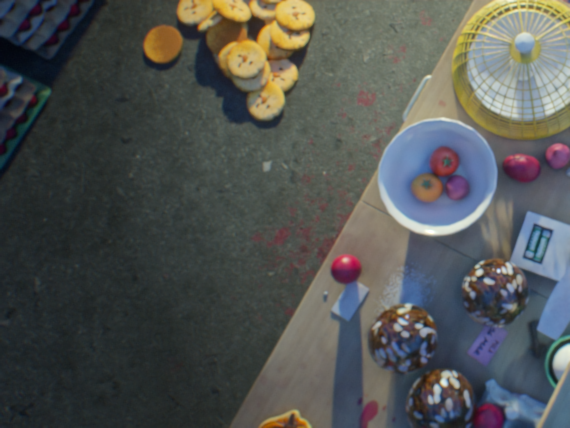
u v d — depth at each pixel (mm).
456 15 1977
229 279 1817
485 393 1034
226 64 1902
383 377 1062
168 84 1929
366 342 1073
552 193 1124
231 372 1767
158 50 1935
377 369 1065
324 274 1095
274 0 1932
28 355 1774
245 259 1828
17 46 1951
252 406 1053
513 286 1003
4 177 1871
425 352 995
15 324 1790
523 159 1093
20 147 1889
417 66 1944
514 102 1148
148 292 1809
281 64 1929
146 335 1786
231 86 1929
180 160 1884
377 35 1963
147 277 1817
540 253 1077
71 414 1744
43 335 1784
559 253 1074
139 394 1755
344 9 1979
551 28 1084
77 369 1767
